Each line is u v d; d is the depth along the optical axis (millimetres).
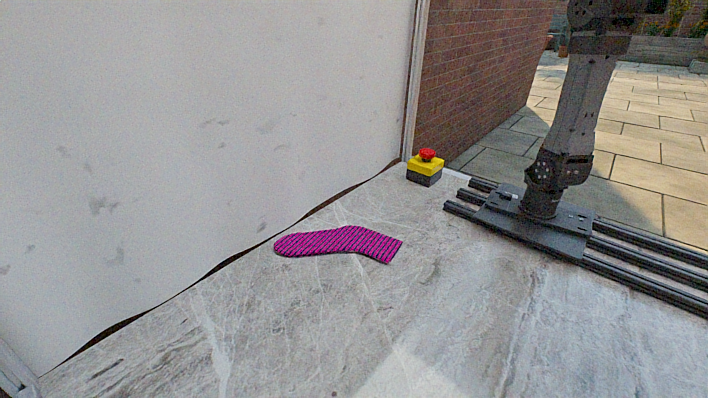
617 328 442
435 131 2075
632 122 3422
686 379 383
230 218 529
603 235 621
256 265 541
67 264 372
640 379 382
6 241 318
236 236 551
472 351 411
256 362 395
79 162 343
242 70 455
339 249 566
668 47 6718
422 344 418
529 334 433
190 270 493
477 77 2336
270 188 567
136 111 365
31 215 331
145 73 361
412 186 780
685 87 4946
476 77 2320
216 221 512
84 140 339
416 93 804
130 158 376
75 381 373
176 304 470
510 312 463
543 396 364
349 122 687
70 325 392
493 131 3141
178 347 411
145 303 454
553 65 6632
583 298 487
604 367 394
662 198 2095
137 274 430
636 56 7087
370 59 665
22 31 281
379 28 653
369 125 739
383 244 577
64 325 386
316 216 667
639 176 2340
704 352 413
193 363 393
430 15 1550
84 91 324
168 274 463
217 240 526
